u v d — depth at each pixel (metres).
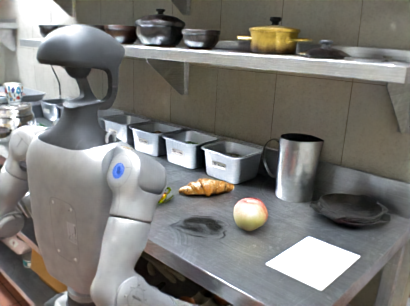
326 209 1.014
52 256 0.750
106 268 0.582
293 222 1.022
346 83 1.141
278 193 1.170
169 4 1.580
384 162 1.103
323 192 1.222
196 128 1.593
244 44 1.349
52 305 0.881
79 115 0.679
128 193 0.600
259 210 0.946
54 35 0.633
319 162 1.214
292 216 1.056
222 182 1.182
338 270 0.812
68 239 0.698
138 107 1.833
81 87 0.743
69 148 0.656
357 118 1.136
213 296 1.216
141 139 1.547
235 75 1.412
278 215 1.059
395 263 1.055
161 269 1.349
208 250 0.874
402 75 0.784
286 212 1.079
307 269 0.813
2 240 2.074
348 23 1.106
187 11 1.516
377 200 1.082
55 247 0.734
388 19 1.029
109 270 0.581
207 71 1.501
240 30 1.365
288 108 1.286
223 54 1.090
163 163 1.454
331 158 1.212
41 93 2.277
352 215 1.023
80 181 0.643
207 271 0.796
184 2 1.502
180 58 1.208
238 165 1.239
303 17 1.197
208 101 1.523
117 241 0.587
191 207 1.089
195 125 1.594
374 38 1.064
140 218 0.600
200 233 0.948
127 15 1.773
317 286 0.757
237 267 0.814
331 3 1.130
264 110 1.352
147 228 0.612
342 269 0.816
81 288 0.719
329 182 1.202
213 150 1.365
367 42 1.079
